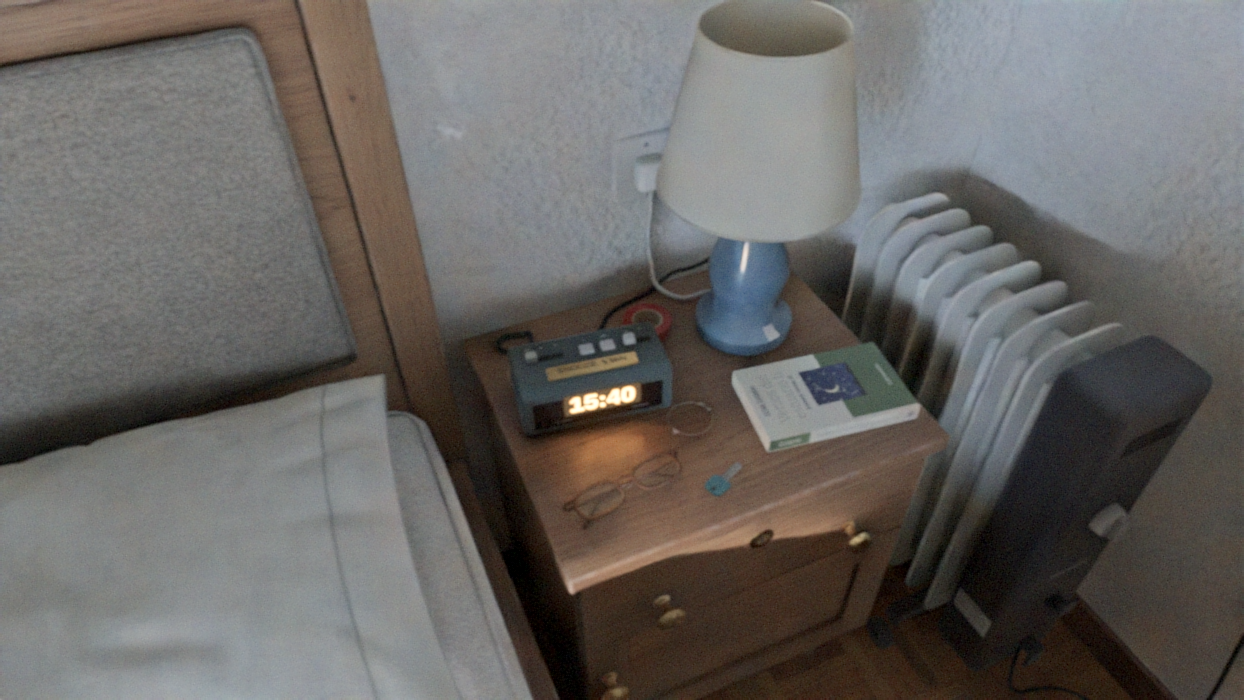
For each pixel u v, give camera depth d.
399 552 0.704
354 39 0.718
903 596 1.412
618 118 0.967
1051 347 0.970
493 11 0.830
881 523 1.018
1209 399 1.025
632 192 1.031
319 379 0.942
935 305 1.084
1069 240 1.148
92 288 0.747
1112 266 1.097
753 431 0.932
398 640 0.637
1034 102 1.135
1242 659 1.090
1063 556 1.035
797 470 0.891
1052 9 1.067
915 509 1.248
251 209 0.760
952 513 1.201
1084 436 0.889
